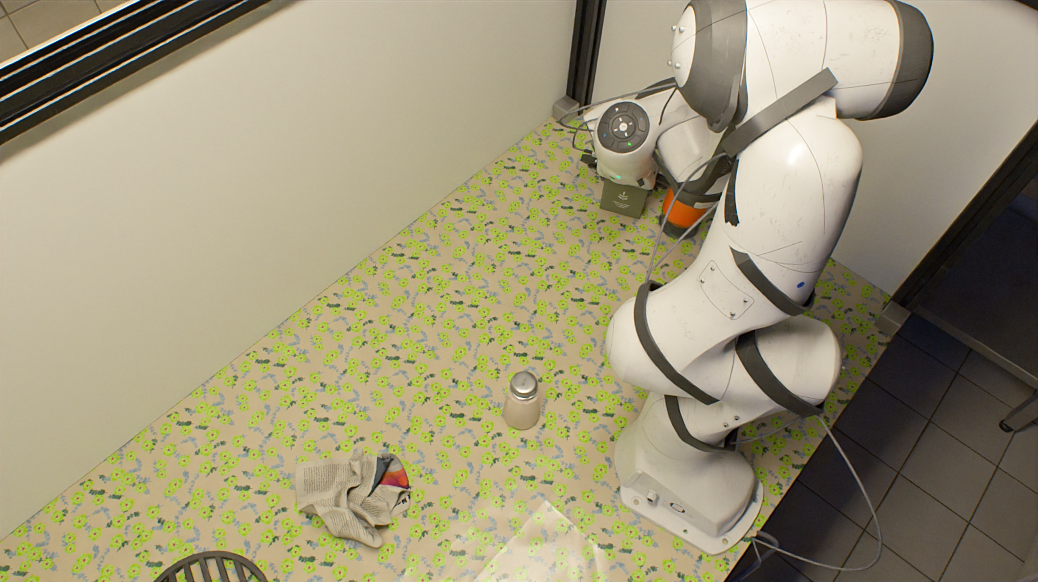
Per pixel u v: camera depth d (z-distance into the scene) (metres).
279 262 1.086
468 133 1.279
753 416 0.804
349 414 1.098
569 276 1.260
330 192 1.082
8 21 1.287
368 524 0.993
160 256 0.898
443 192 1.332
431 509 1.023
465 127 1.260
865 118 0.632
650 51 1.300
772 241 0.610
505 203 1.346
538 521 1.020
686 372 0.750
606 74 1.412
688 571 0.990
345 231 1.169
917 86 0.595
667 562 0.996
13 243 0.733
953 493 1.896
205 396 1.104
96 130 0.732
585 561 0.992
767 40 0.574
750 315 0.676
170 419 1.081
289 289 1.145
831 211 0.587
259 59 0.838
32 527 0.982
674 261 1.288
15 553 0.962
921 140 1.049
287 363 1.142
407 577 0.970
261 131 0.906
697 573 0.989
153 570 0.959
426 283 1.239
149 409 1.052
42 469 0.953
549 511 1.029
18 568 0.952
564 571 0.983
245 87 0.846
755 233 0.615
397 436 1.082
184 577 0.957
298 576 0.964
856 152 0.576
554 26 1.287
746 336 0.744
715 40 0.577
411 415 1.102
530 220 1.326
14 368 0.824
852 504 1.869
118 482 1.024
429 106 1.145
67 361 0.880
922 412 2.026
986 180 1.017
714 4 0.581
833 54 0.575
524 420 1.069
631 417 1.116
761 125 0.587
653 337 0.748
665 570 0.990
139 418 1.047
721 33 0.575
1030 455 1.965
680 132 0.973
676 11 1.207
